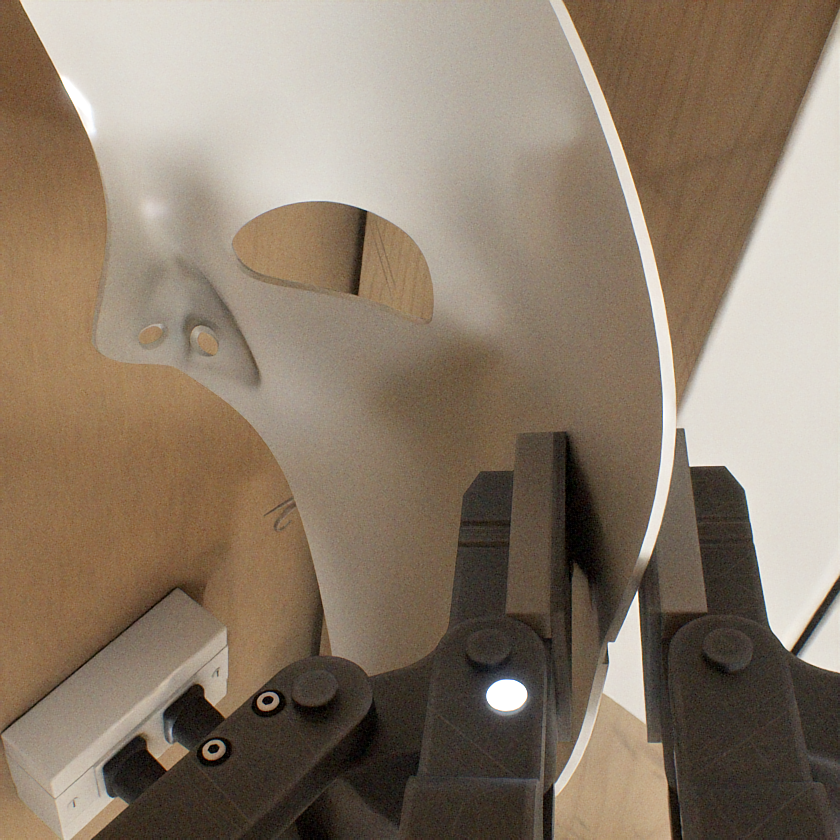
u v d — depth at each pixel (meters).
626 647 0.379
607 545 0.152
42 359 0.451
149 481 0.560
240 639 0.751
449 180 0.190
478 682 0.129
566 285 0.153
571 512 0.172
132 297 0.245
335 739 0.125
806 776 0.115
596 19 0.424
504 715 0.125
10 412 0.453
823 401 0.279
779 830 0.105
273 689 0.132
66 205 0.416
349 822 0.133
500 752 0.122
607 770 0.685
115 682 0.600
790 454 0.294
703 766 0.117
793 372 0.280
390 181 0.198
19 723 0.580
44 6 0.199
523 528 0.150
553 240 0.154
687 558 0.142
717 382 0.297
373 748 0.130
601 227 0.137
